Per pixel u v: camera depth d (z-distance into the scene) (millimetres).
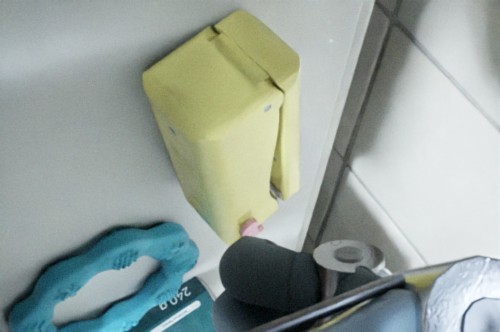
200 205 261
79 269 277
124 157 250
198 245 360
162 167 273
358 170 482
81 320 348
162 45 212
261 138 218
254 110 201
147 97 211
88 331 336
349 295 87
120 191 268
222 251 388
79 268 277
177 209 311
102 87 211
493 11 296
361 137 456
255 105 201
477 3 303
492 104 326
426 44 350
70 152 228
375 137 440
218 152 205
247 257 148
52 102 203
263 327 83
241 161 220
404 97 390
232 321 160
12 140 205
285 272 144
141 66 214
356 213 518
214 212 248
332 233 577
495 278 83
